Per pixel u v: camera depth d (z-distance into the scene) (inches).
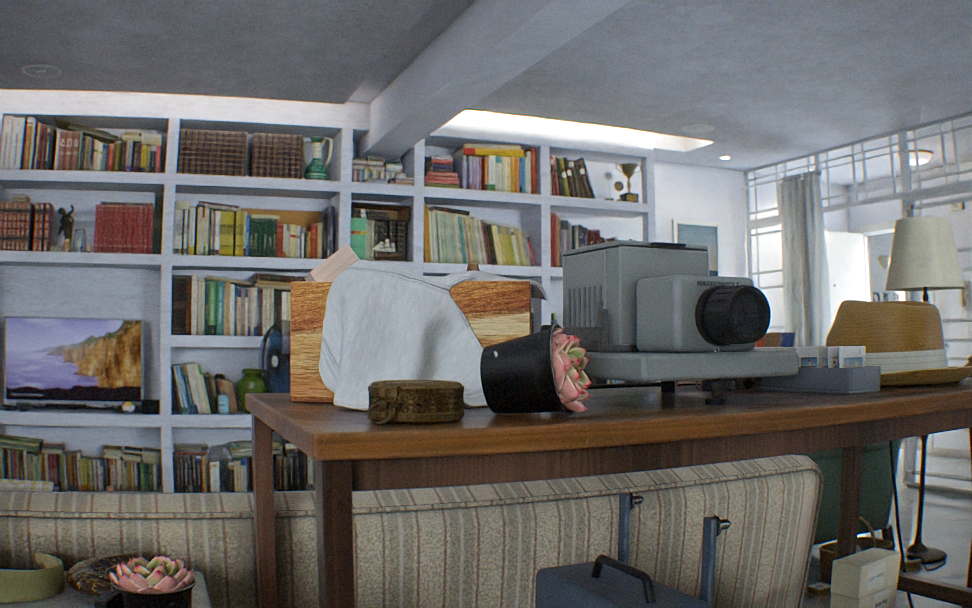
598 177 259.44
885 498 141.86
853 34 145.47
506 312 33.29
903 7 129.52
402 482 24.12
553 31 124.74
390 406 25.32
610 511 46.57
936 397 32.56
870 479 140.17
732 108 203.09
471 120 215.35
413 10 136.27
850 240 291.02
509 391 27.93
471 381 33.00
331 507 22.90
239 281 192.34
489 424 25.71
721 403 31.97
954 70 159.25
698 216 273.19
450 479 24.68
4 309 180.42
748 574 51.02
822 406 29.85
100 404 180.85
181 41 145.35
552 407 27.94
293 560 39.79
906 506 181.21
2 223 171.06
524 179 220.93
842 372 35.64
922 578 45.80
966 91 172.80
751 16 141.33
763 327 30.84
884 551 45.85
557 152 230.89
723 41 155.39
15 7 120.04
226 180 191.19
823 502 135.25
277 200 208.06
